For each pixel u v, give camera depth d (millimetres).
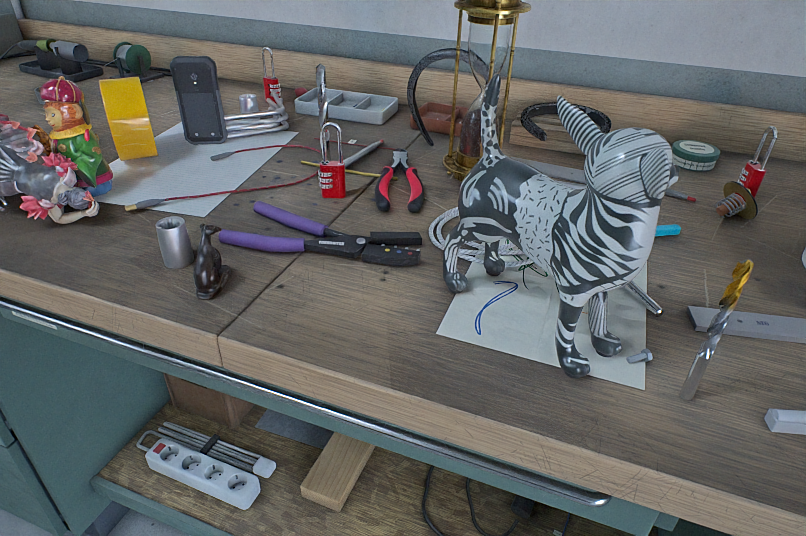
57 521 1109
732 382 449
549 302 532
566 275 413
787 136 829
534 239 433
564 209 408
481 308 522
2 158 615
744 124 842
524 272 574
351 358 463
